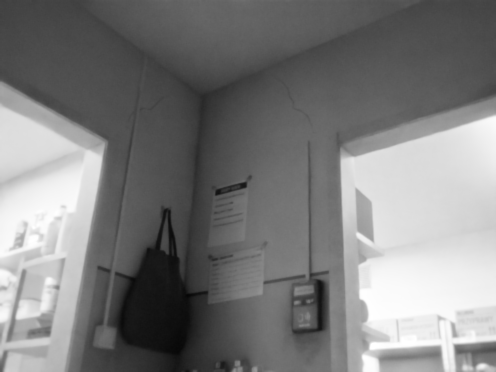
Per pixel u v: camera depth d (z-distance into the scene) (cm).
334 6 233.2
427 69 213.7
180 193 263.0
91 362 201.5
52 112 213.1
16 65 205.1
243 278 230.4
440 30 216.9
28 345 236.0
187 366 231.4
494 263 435.3
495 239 441.8
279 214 231.9
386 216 432.1
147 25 248.6
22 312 290.8
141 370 219.3
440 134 320.7
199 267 248.9
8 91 201.3
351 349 192.9
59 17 227.4
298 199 228.6
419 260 474.1
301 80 253.9
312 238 217.0
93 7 239.9
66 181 350.0
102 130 230.7
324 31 247.2
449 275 453.5
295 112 248.6
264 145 252.8
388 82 222.9
